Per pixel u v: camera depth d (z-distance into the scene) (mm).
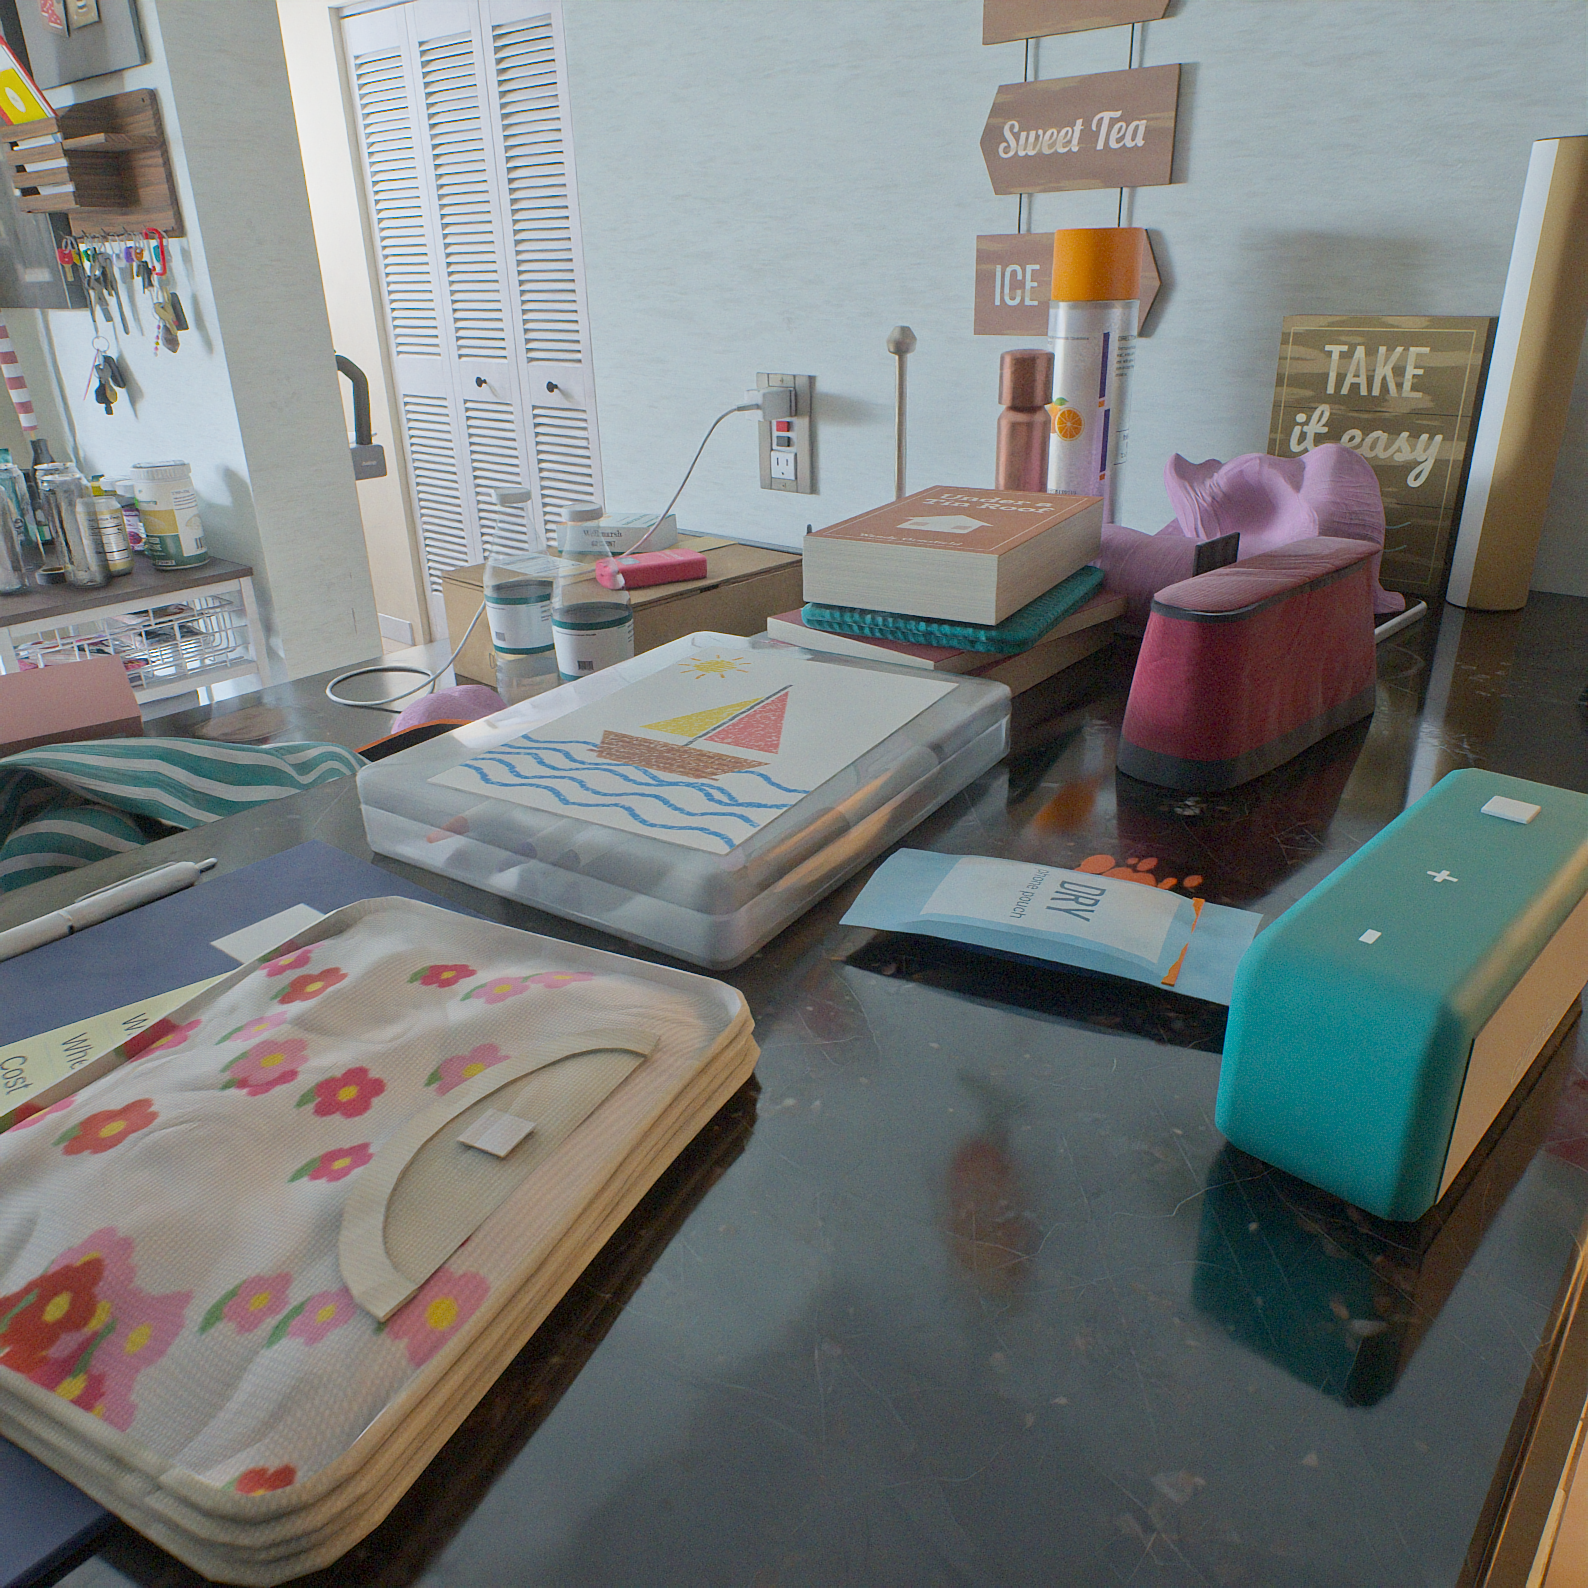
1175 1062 364
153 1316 255
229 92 1846
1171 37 892
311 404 2059
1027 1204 311
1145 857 488
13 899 476
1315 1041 293
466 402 3938
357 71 3755
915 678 579
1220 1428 251
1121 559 726
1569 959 347
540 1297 272
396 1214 274
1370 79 820
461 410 3951
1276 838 501
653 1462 247
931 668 613
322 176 3985
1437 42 790
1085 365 906
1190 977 388
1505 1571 1120
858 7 1044
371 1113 312
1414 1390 258
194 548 2045
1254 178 886
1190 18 880
